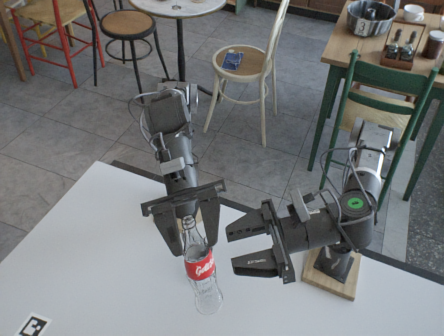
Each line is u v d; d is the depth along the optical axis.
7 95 3.179
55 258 1.178
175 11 2.516
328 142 2.948
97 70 3.485
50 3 3.212
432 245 2.359
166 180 0.708
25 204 2.452
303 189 2.616
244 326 1.056
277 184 2.638
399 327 1.077
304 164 2.779
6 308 1.076
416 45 2.311
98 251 1.197
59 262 1.169
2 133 2.878
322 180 2.564
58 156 2.743
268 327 1.057
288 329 1.056
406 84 2.001
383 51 2.185
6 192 2.512
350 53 2.231
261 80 2.598
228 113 3.146
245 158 2.799
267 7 4.440
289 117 3.140
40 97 3.182
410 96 2.847
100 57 3.461
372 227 0.700
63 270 1.152
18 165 2.671
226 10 4.375
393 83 2.021
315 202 2.543
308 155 2.844
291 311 1.090
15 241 2.275
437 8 3.814
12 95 3.182
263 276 0.677
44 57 3.577
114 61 3.595
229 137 2.949
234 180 2.649
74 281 1.130
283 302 1.106
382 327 1.074
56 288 1.115
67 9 3.160
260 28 4.138
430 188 2.667
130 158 2.756
